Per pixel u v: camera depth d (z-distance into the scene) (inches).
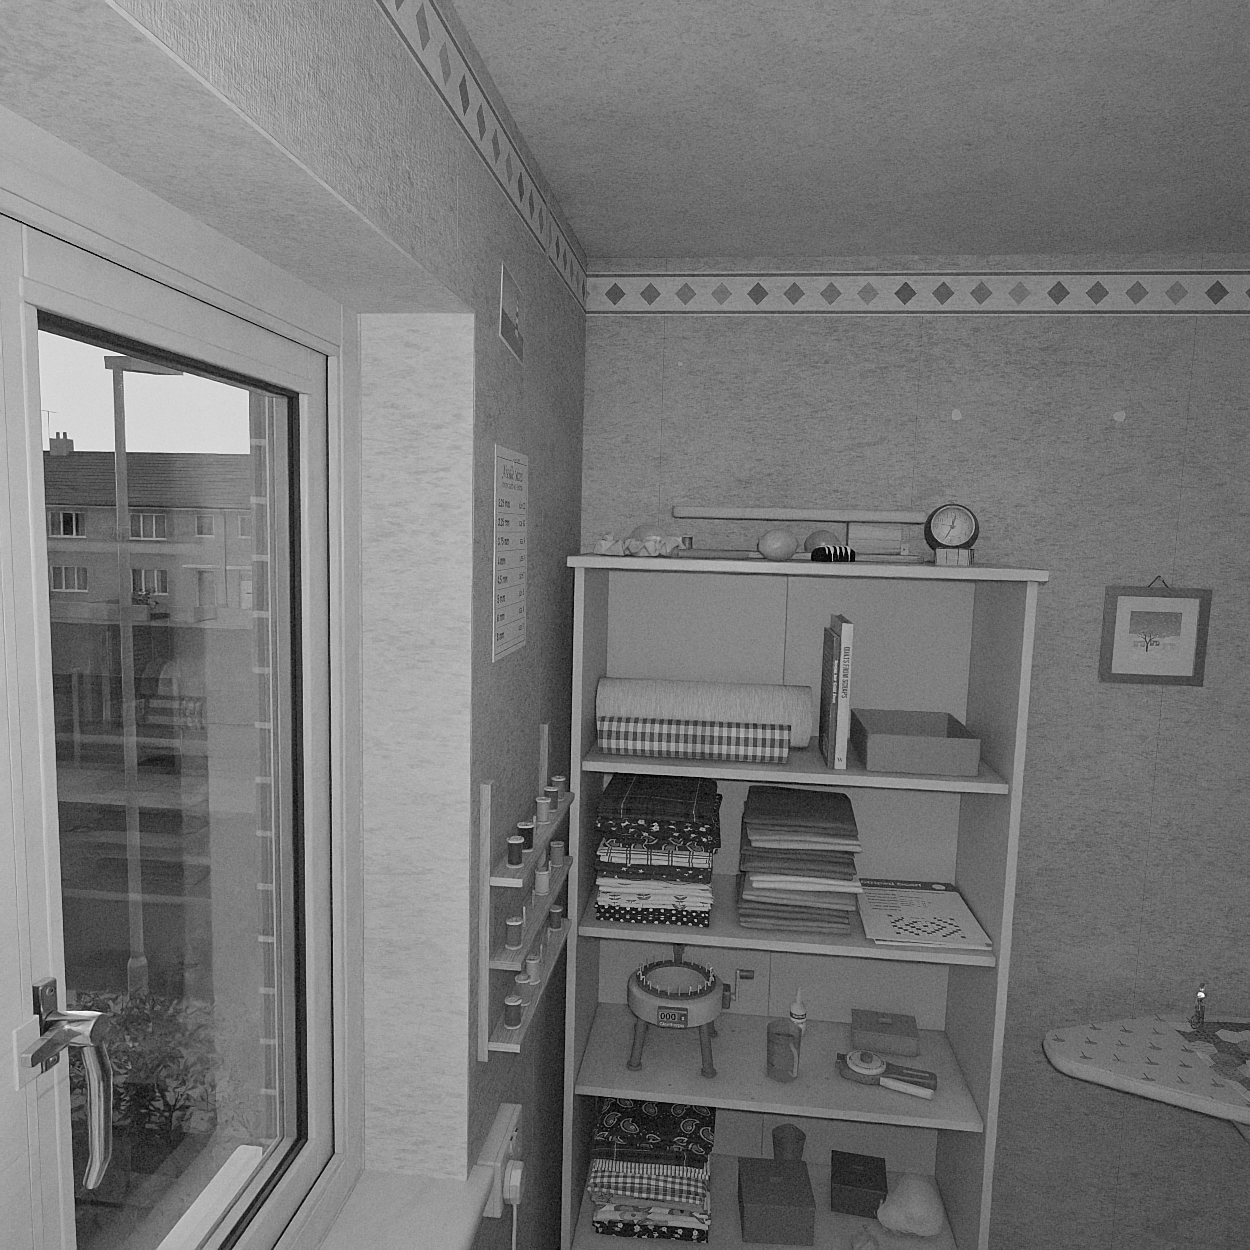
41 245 26.69
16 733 25.59
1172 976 80.30
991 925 69.11
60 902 28.42
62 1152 28.94
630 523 81.51
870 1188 77.69
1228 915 79.21
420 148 37.91
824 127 52.85
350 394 46.63
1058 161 56.75
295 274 40.02
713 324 78.89
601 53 45.26
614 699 75.00
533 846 56.59
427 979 50.70
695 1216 74.31
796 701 73.70
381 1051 51.48
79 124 25.22
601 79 47.88
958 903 75.71
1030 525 77.67
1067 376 76.10
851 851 69.85
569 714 79.80
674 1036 79.71
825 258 77.28
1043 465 77.05
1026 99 48.86
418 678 48.92
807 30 42.71
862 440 78.50
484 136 47.01
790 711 73.39
